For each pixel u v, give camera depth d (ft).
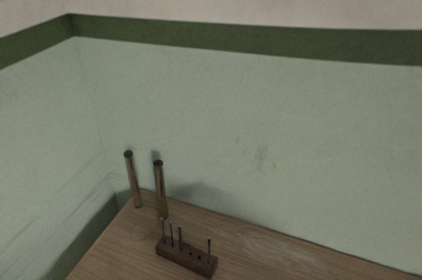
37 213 2.056
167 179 2.412
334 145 1.607
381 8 1.197
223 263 2.014
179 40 1.644
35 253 2.135
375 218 1.763
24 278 2.099
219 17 1.479
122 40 1.809
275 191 1.984
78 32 1.924
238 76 1.616
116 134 2.358
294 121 1.627
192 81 1.763
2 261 1.892
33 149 1.889
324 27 1.311
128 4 1.656
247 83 1.617
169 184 2.439
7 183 1.781
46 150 1.986
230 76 1.637
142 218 2.357
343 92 1.430
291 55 1.434
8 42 1.582
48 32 1.778
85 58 2.028
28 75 1.729
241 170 2.008
